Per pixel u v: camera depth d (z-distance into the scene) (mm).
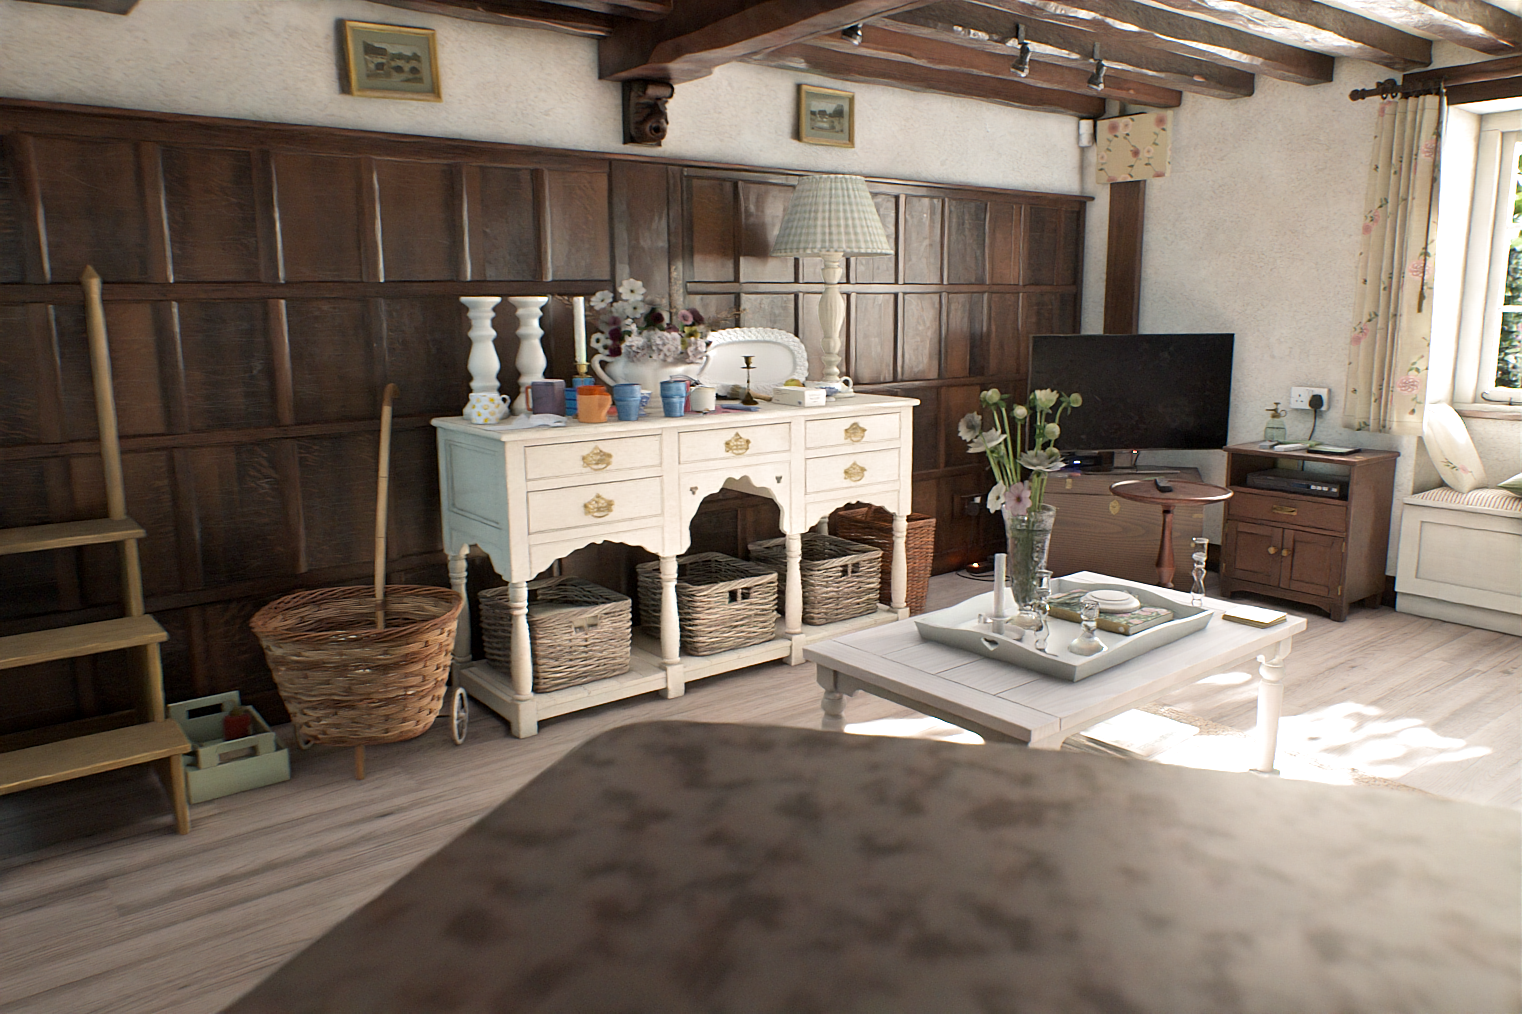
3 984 1980
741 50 3179
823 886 454
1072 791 541
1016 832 500
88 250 2762
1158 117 4807
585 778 559
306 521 3179
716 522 4106
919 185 4453
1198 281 4851
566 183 3546
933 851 483
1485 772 2832
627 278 3718
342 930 424
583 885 456
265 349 3048
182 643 3017
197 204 2898
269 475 3100
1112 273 5132
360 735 2797
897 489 3890
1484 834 495
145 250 2833
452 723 2973
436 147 3258
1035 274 5060
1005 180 4872
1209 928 422
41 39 2659
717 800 534
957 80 4445
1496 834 495
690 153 3840
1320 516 4156
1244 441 4768
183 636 3016
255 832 2546
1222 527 4475
